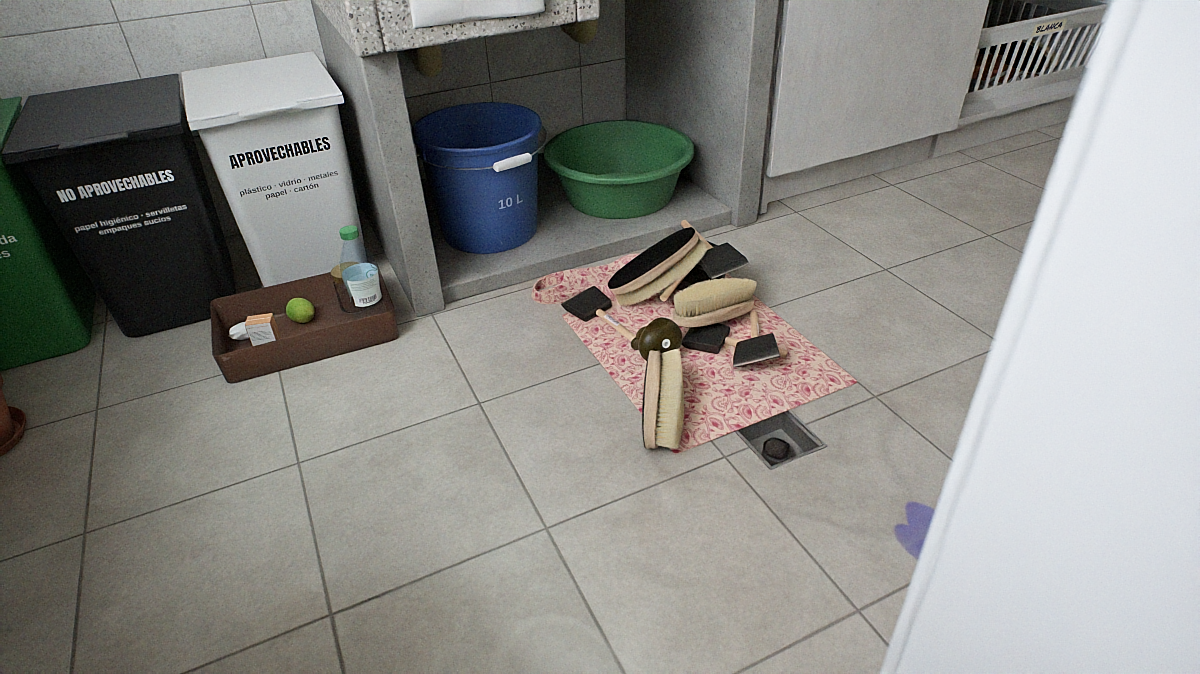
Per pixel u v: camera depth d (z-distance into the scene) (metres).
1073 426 0.366
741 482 1.120
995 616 0.452
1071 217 0.336
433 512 1.094
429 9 1.160
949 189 1.872
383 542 1.054
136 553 1.054
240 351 1.318
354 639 0.934
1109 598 0.375
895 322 1.430
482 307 1.521
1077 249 0.338
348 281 1.365
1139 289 0.318
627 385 1.301
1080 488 0.372
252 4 1.579
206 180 1.603
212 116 1.306
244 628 0.952
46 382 1.374
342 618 0.959
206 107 1.339
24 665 0.922
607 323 1.442
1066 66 2.179
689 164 1.862
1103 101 0.312
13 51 1.447
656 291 1.525
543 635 0.930
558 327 1.456
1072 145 0.327
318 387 1.335
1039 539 0.405
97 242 1.345
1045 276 0.357
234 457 1.200
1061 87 2.094
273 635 0.943
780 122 1.656
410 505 1.107
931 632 0.513
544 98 1.977
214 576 1.018
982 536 0.443
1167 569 0.342
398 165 1.318
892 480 1.112
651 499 1.099
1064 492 0.382
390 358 1.395
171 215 1.374
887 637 0.911
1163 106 0.290
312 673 0.900
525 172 1.542
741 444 1.183
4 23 1.420
